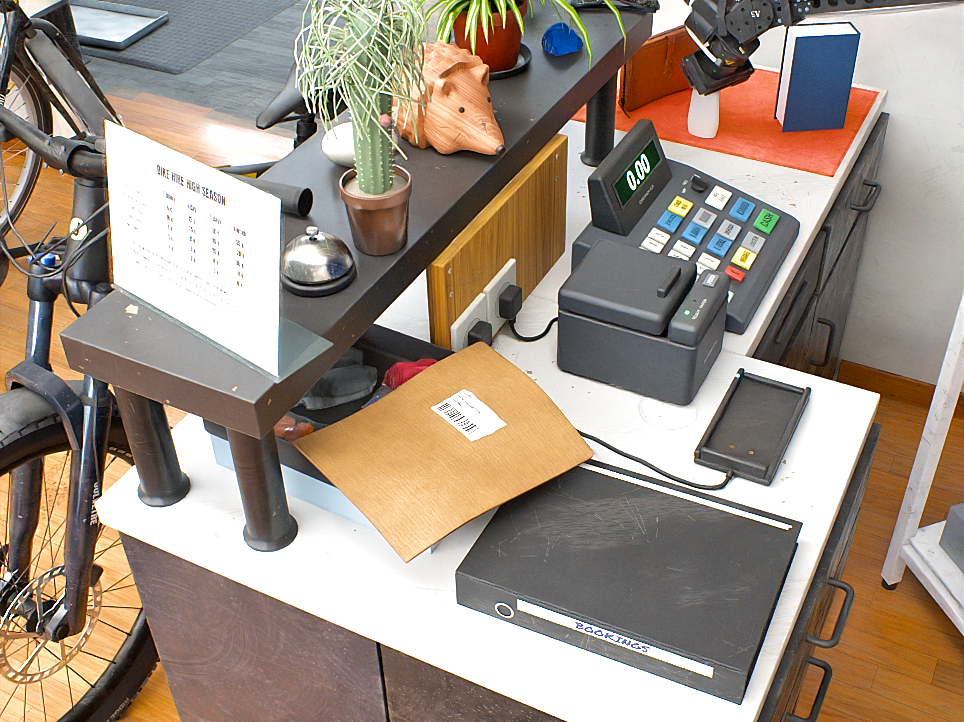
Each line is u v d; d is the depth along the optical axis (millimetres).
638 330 1466
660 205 1737
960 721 2018
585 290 1477
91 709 1988
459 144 1494
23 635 1734
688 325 1424
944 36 2168
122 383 1238
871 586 2259
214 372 1184
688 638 1156
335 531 1349
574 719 1175
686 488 1338
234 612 1410
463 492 1260
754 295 1640
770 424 1457
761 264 1689
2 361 2872
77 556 1730
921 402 2649
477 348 1439
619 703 1160
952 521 2081
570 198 1910
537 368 1572
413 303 1693
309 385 1233
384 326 1652
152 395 1224
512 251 1595
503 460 1305
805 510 1357
